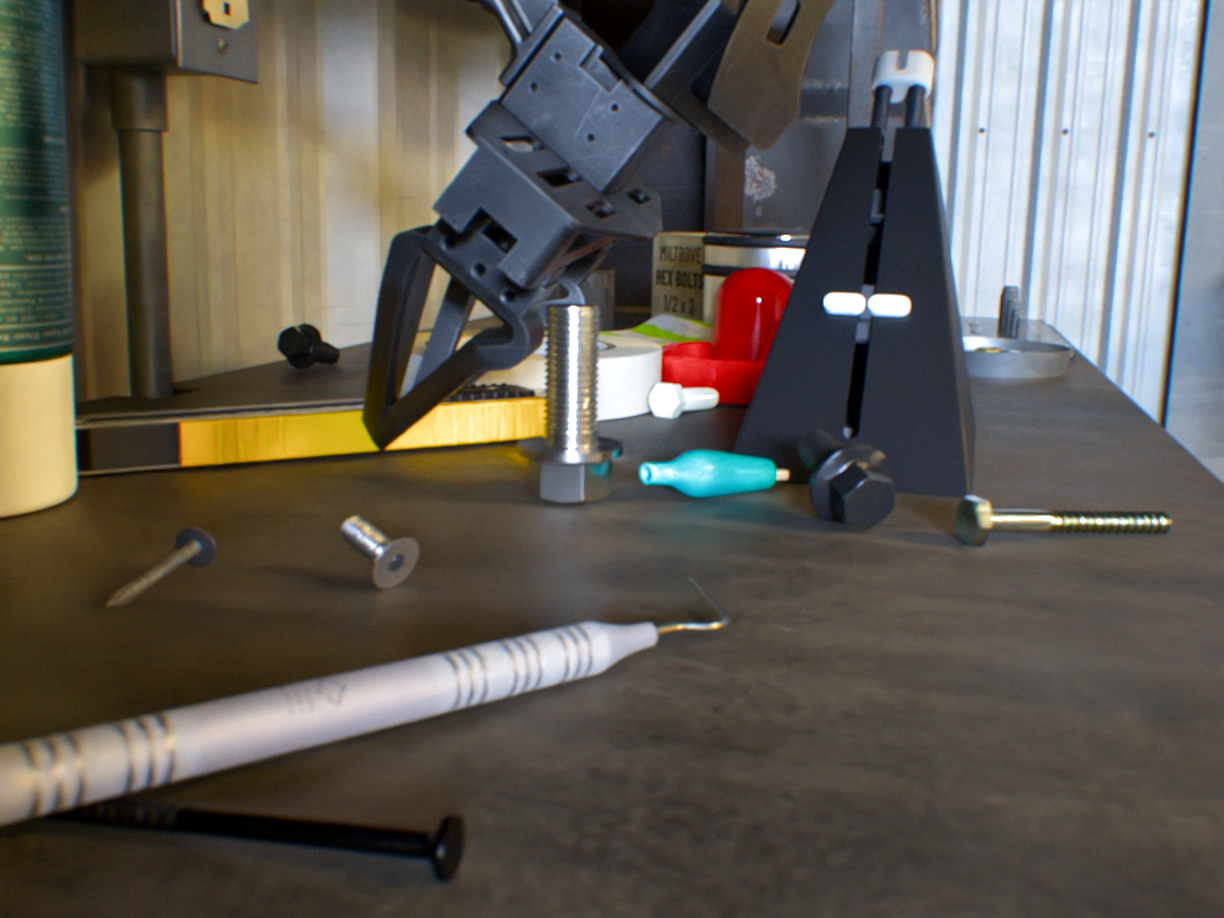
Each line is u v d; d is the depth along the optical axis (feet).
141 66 1.693
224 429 1.290
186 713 0.563
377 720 0.626
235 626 0.818
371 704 0.621
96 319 1.891
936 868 0.534
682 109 1.284
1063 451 1.521
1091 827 0.573
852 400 1.582
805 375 1.355
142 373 1.793
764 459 1.260
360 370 2.117
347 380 1.991
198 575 0.928
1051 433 1.650
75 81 1.821
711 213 3.739
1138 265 11.571
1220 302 11.273
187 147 1.970
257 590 0.895
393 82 2.652
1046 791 0.608
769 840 0.554
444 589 0.908
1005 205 11.769
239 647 0.779
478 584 0.923
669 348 1.987
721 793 0.598
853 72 3.393
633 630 0.766
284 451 1.328
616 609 0.872
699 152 3.995
